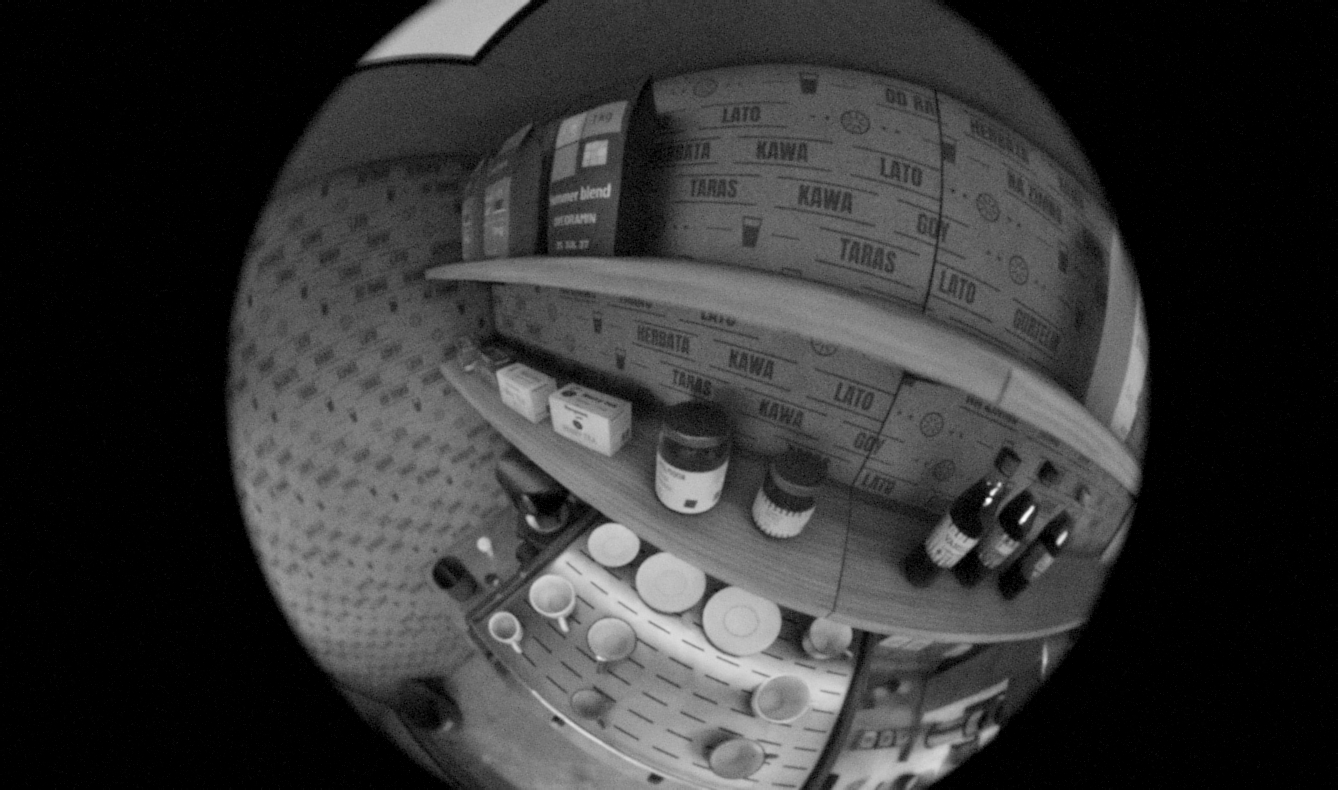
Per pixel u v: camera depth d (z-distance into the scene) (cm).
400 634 44.3
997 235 17.4
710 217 38.0
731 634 40.7
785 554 30.4
